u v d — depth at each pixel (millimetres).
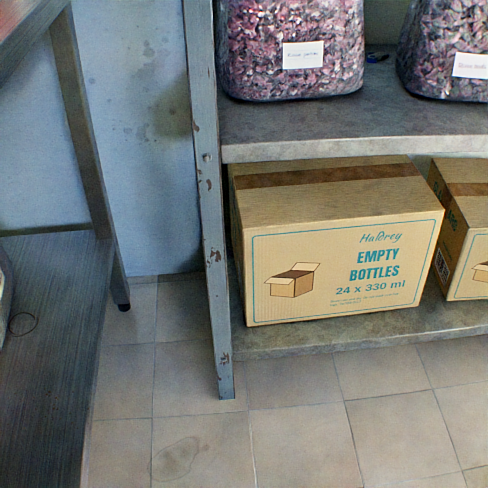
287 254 909
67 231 1250
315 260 927
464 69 750
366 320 1032
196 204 1236
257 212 892
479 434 993
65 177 1150
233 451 990
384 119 744
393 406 1057
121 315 1264
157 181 1183
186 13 567
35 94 1011
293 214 886
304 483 935
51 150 1101
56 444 743
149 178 1176
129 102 1049
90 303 968
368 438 1003
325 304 1008
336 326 1022
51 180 1150
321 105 779
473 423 1014
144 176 1171
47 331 915
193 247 1322
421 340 1016
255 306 985
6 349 882
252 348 985
